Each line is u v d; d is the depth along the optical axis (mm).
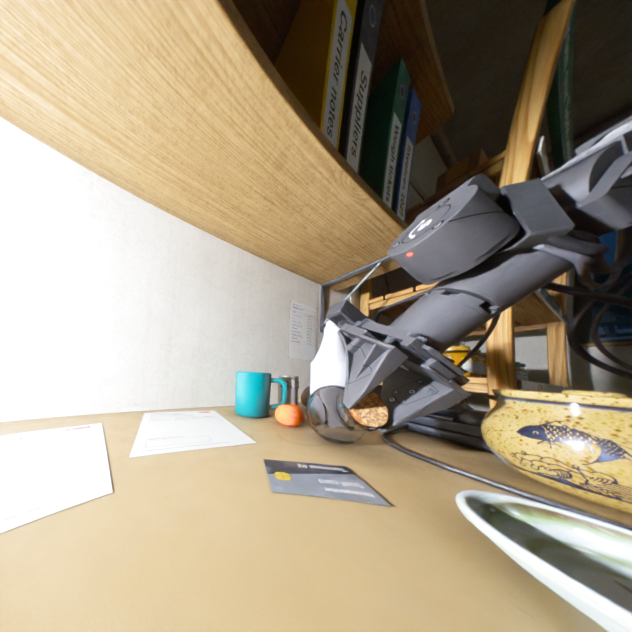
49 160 366
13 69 294
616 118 1382
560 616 101
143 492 143
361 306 900
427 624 86
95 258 387
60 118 326
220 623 77
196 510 127
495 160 664
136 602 82
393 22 477
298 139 318
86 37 260
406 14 472
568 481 200
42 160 362
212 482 158
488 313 204
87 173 390
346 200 410
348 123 391
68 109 315
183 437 257
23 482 158
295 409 338
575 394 199
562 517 133
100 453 204
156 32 248
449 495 173
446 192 735
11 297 331
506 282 196
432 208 212
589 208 190
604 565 120
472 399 1577
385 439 292
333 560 102
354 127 401
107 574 92
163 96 287
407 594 94
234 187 389
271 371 618
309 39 395
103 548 103
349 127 392
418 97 567
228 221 468
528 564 96
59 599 85
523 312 980
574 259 186
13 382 329
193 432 279
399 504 151
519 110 653
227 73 265
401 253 206
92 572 93
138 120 311
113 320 397
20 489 150
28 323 338
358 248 548
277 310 640
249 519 122
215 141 323
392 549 113
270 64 268
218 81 271
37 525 119
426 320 217
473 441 302
